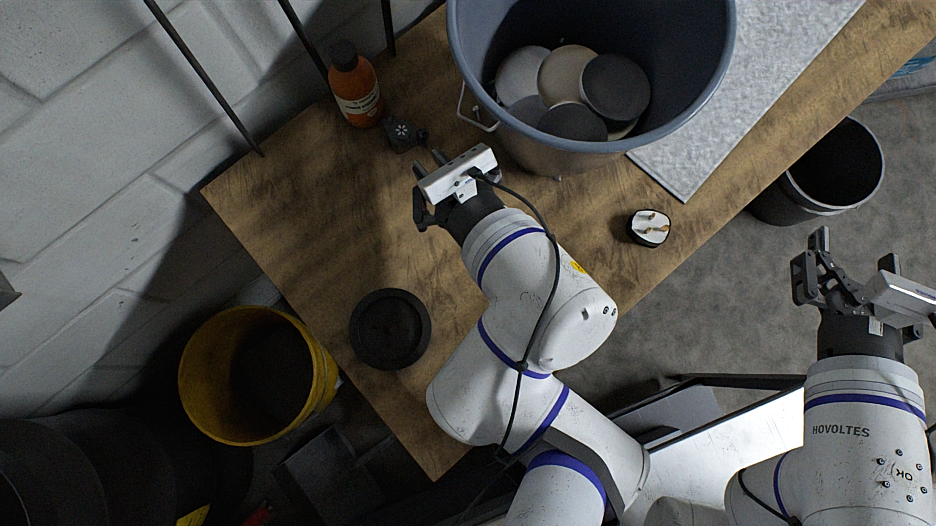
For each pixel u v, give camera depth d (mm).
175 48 645
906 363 1614
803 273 615
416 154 871
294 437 1573
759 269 1657
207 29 655
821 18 908
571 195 861
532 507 514
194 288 1184
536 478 554
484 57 795
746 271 1656
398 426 803
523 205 858
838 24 906
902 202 1693
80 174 700
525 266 591
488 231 629
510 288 594
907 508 469
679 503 724
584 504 527
